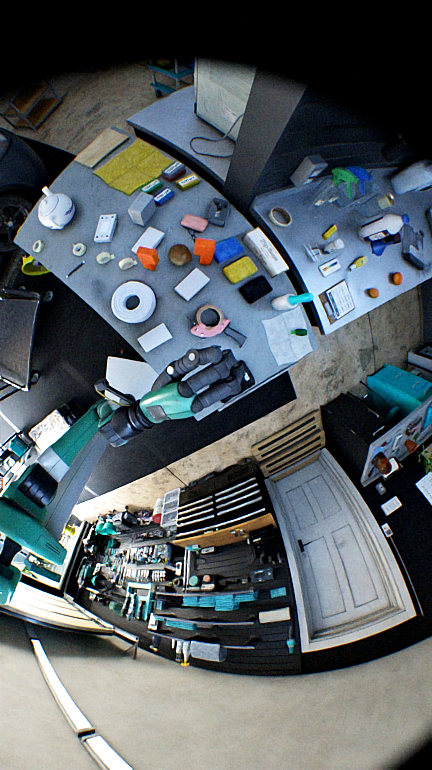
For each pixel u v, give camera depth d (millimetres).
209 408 756
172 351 604
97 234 246
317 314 357
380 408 915
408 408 481
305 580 941
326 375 1151
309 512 1391
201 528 1718
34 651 415
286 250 219
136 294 420
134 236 277
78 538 3664
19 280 719
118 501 3070
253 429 1753
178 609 1450
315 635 466
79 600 2538
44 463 418
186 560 1893
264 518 1277
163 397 233
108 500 3104
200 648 770
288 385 1342
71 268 349
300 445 1595
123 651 999
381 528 569
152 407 265
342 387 1163
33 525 294
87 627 1066
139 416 296
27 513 295
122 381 1267
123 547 3023
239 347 553
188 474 2343
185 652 829
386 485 688
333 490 1278
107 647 1009
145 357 630
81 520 4189
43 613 982
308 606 713
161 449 2090
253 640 738
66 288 901
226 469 2194
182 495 2329
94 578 2384
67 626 930
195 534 1711
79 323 1159
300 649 431
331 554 910
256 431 1764
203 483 2203
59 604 1632
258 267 314
